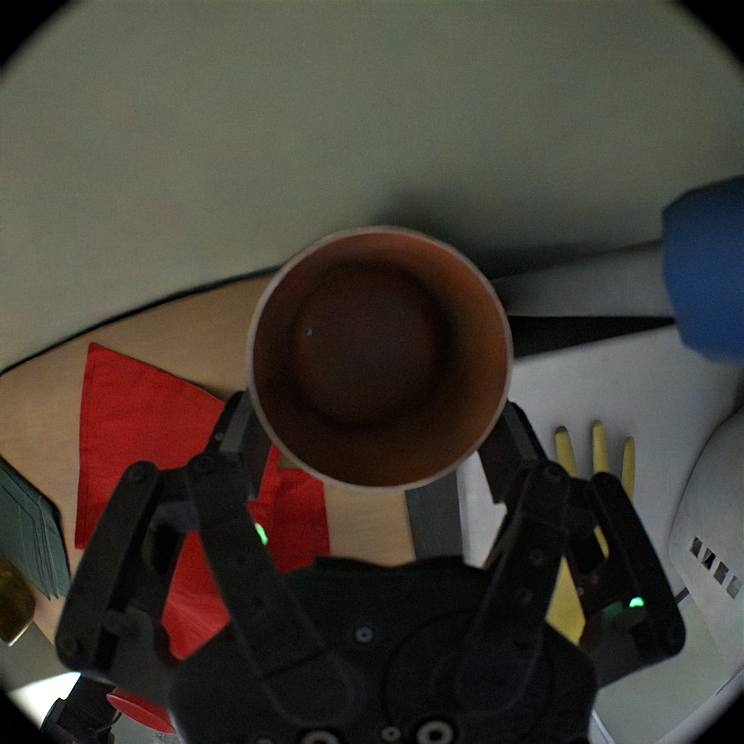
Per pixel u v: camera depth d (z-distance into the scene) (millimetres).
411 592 54
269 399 104
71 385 159
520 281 100
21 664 118
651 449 203
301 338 167
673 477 212
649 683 413
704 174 59
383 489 99
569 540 80
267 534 163
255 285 163
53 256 58
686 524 200
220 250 115
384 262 138
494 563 68
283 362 144
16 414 156
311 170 70
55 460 165
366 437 150
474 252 239
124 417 165
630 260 51
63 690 160
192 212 74
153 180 51
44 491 167
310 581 55
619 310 60
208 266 132
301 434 116
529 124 55
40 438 161
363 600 52
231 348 167
